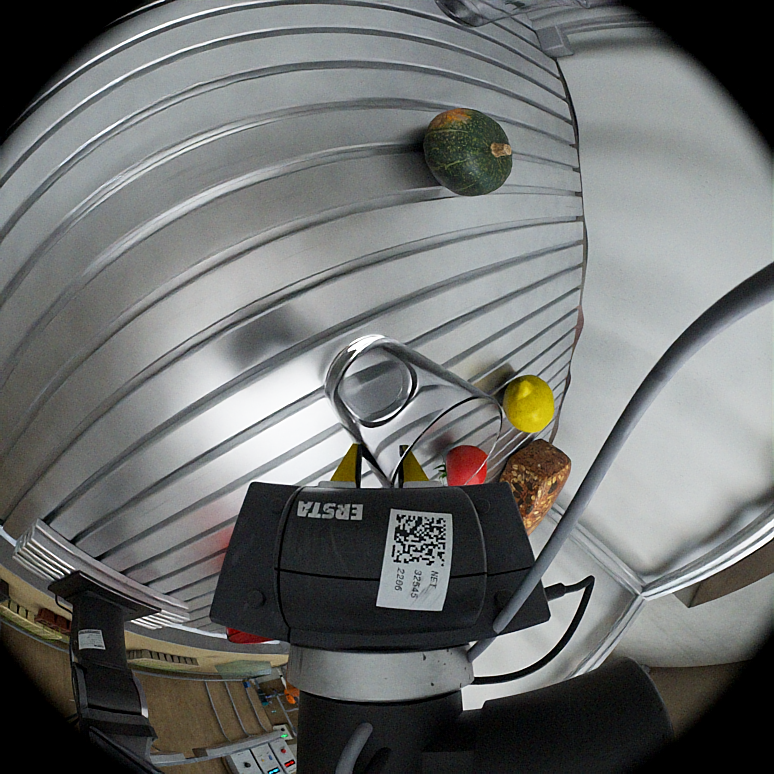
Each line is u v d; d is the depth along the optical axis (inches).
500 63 4.00
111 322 3.90
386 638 1.98
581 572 19.92
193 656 23.35
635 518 15.79
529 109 5.65
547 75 4.56
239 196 4.26
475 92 4.70
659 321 9.59
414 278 7.60
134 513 5.93
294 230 5.70
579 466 21.94
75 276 2.75
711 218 3.48
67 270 2.52
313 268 6.05
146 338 4.56
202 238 4.32
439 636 1.98
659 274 8.47
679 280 7.37
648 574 13.93
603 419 16.97
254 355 6.33
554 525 26.04
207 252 4.54
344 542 2.22
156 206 3.31
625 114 4.01
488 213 7.63
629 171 6.20
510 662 15.19
